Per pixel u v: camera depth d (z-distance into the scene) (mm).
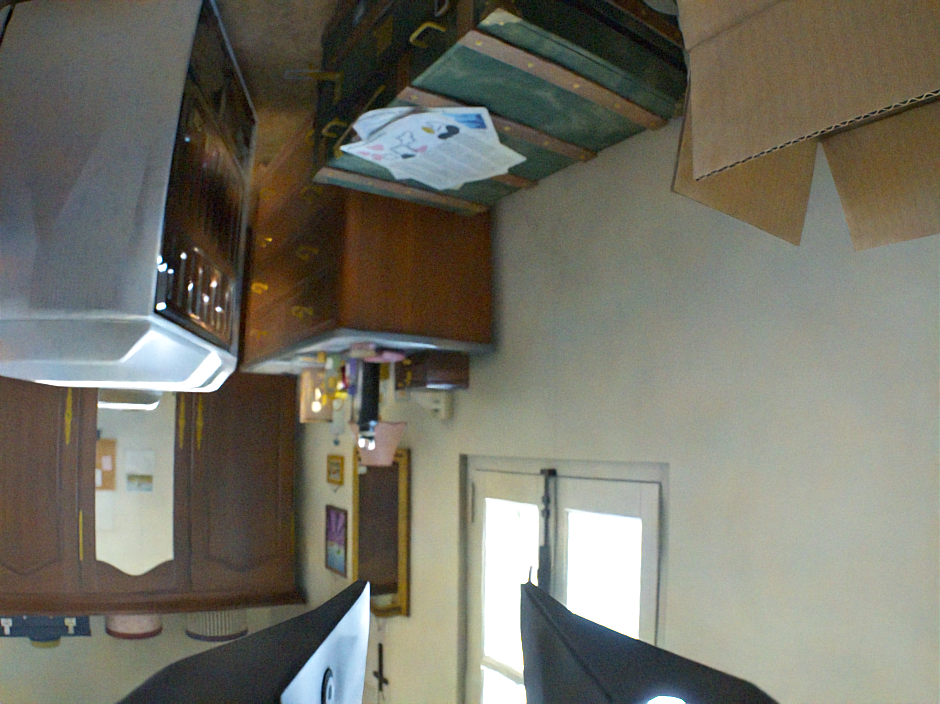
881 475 852
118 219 1152
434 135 1215
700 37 314
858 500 882
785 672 946
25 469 2291
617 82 993
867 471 875
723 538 1104
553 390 1561
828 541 920
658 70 1017
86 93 1175
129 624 2600
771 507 1024
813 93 242
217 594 2731
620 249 1396
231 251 1787
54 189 1144
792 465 997
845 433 916
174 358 1363
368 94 1186
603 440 1401
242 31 1532
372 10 1202
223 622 2832
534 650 118
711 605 1106
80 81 1177
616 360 1386
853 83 223
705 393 1174
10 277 1113
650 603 1264
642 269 1336
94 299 1128
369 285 1568
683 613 1160
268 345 2071
